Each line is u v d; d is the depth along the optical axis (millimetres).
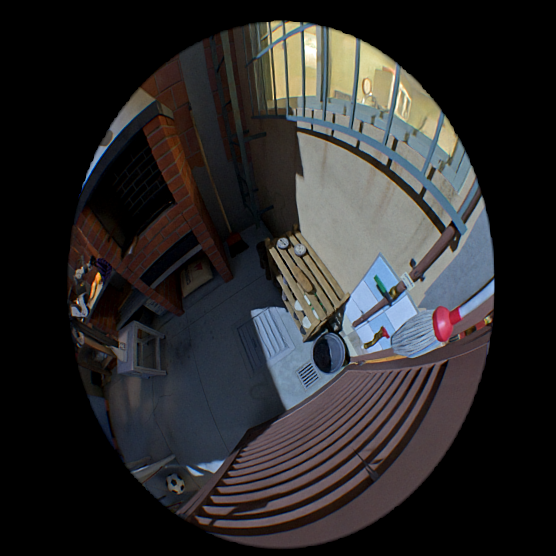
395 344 330
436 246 168
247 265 1436
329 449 261
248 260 1463
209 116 595
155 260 693
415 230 234
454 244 125
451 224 110
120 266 476
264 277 1359
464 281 109
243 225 1623
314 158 468
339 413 429
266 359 1048
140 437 516
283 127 505
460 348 104
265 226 1673
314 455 279
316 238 766
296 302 897
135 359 611
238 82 477
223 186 1136
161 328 1171
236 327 1164
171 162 413
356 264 541
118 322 704
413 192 195
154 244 621
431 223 177
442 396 91
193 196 687
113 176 282
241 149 663
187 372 984
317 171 497
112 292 730
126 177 392
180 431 714
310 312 671
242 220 1563
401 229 279
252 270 1405
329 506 82
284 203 937
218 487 190
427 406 125
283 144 589
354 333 745
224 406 874
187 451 626
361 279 538
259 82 407
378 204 322
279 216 1136
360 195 371
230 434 767
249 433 685
